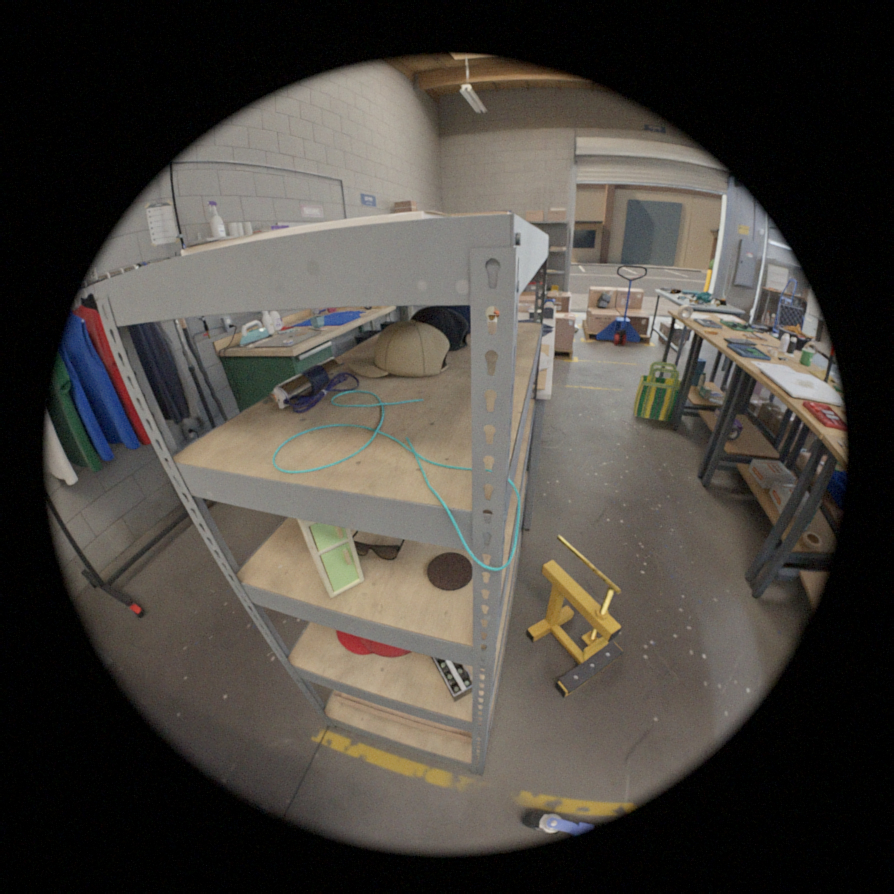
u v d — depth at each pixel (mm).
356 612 669
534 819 847
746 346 2048
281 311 3181
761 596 1523
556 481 2440
